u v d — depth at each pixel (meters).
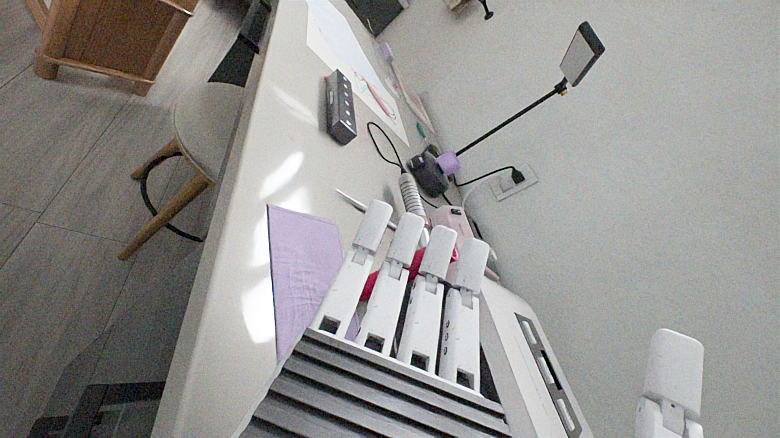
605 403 0.484
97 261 0.660
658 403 0.100
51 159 0.683
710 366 0.428
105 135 0.806
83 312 0.602
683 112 0.576
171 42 0.840
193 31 1.335
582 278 0.575
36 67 0.730
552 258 0.625
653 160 0.577
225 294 0.147
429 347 0.112
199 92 0.562
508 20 1.026
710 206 0.496
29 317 0.541
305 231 0.215
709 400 0.416
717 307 0.446
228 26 1.600
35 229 0.604
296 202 0.227
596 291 0.552
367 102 0.528
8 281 0.542
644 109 0.624
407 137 0.656
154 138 0.920
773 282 0.421
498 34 1.031
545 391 0.209
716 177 0.506
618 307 0.522
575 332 0.548
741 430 0.389
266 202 0.201
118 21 0.731
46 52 0.704
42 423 0.212
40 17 0.695
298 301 0.179
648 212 0.549
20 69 0.720
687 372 0.099
